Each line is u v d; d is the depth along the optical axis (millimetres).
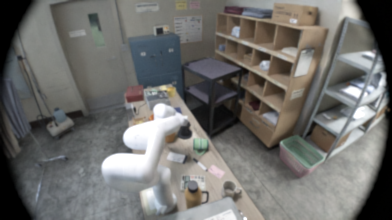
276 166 2196
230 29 2662
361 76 2351
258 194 1887
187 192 771
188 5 2930
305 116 2180
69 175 2114
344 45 1741
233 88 2893
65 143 2618
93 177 2104
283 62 2069
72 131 2869
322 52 1756
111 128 2927
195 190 746
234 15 2380
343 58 1657
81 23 2564
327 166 2133
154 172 513
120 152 2467
